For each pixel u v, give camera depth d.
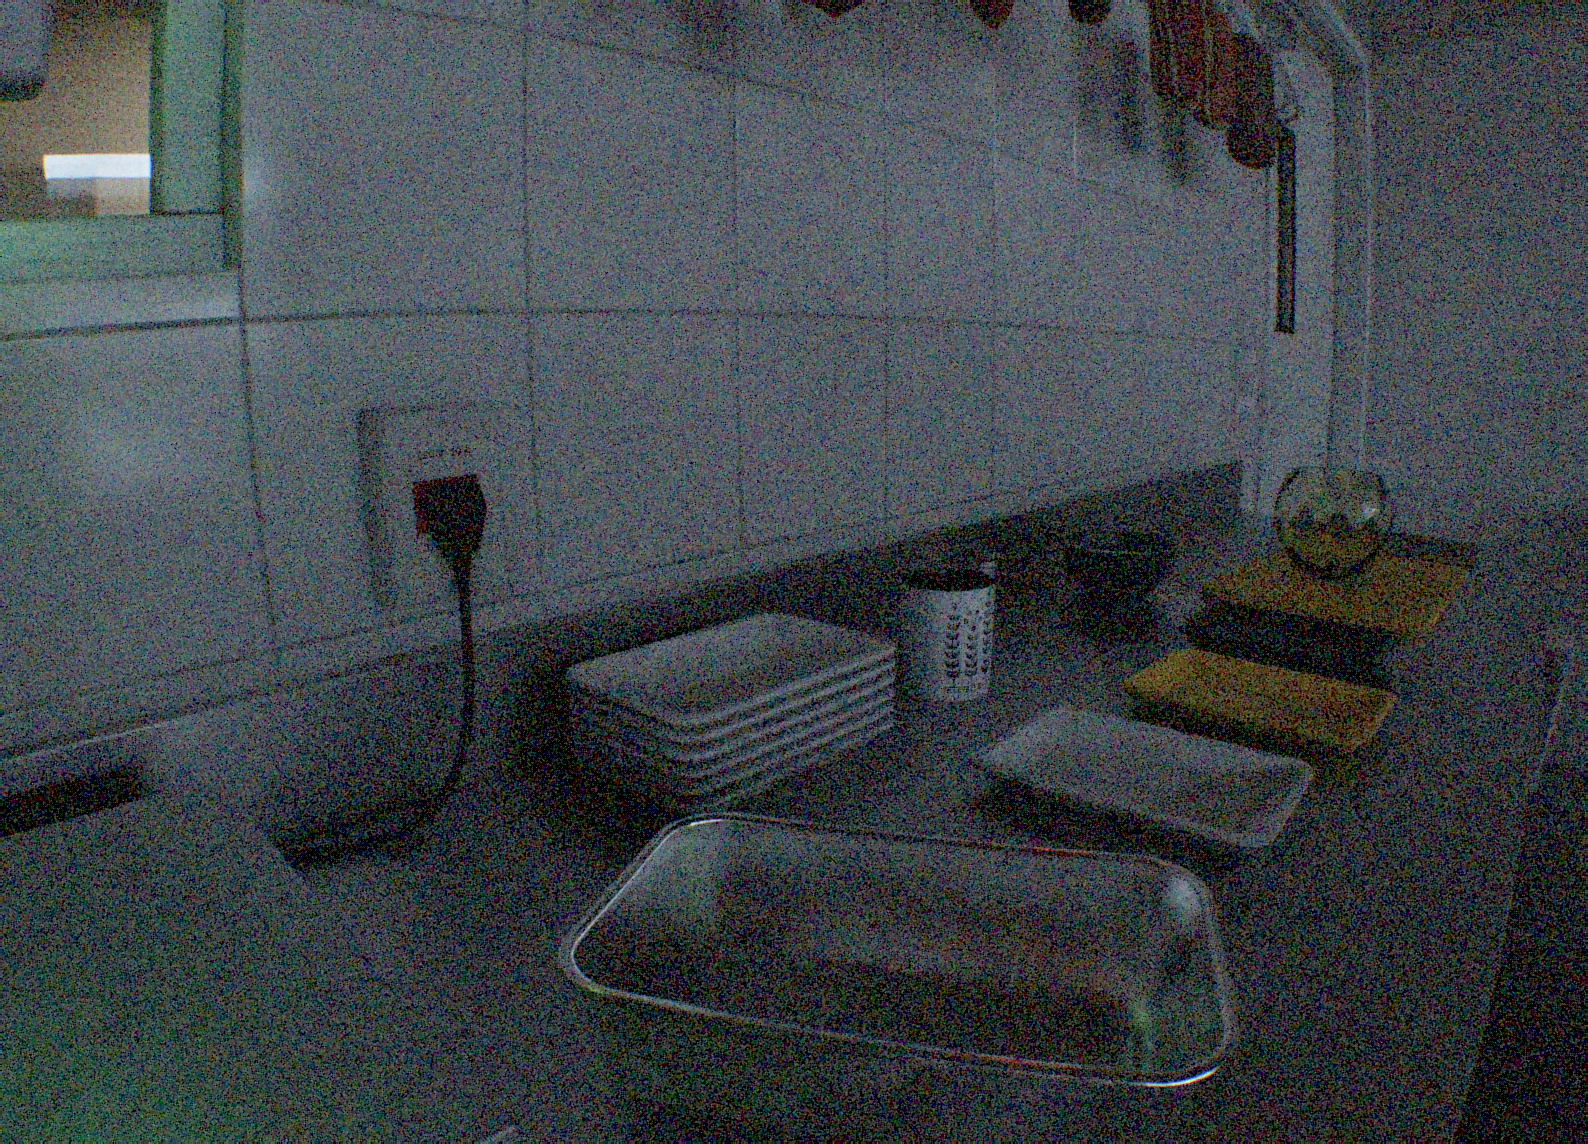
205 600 0.506
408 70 0.539
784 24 0.761
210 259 0.506
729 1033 0.314
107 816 0.342
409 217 0.562
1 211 2.956
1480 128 2.334
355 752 0.572
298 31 0.483
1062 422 1.206
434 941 0.456
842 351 0.878
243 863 0.317
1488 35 2.238
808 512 0.877
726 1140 0.332
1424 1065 0.333
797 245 0.815
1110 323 1.274
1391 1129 0.302
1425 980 0.389
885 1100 0.308
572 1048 0.382
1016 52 1.022
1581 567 2.366
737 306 0.777
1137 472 1.404
